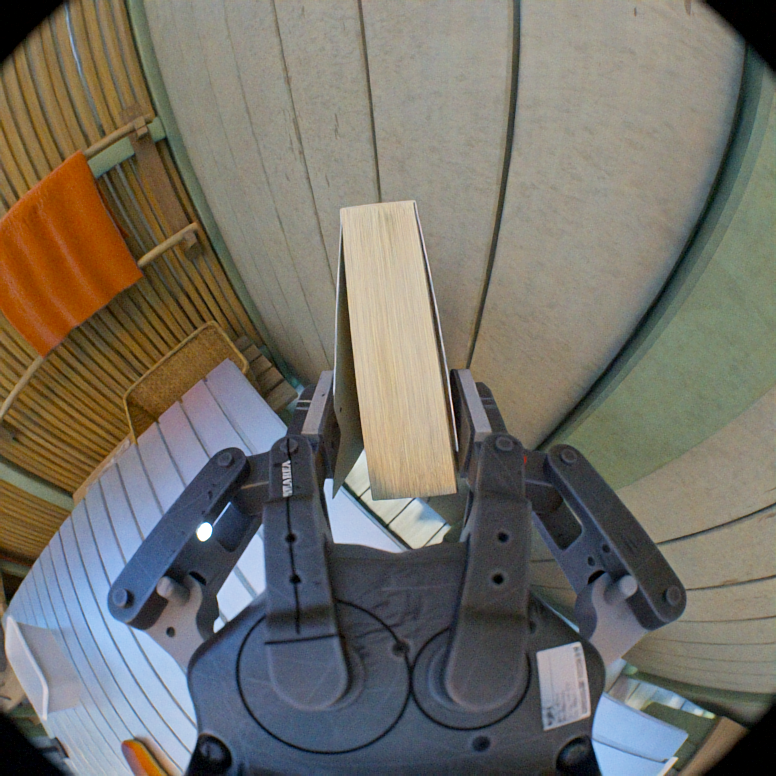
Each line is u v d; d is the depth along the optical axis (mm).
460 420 98
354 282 102
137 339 679
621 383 133
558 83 73
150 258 512
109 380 655
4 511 397
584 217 118
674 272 102
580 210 117
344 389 120
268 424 422
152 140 381
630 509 215
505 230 162
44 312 345
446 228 196
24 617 175
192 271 704
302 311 572
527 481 74
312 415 93
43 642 145
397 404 105
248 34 133
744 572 100
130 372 706
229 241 656
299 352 838
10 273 234
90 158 268
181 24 135
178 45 179
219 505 66
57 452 570
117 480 378
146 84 282
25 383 363
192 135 381
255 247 534
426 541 948
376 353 102
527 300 187
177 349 718
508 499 59
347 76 139
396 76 122
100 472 668
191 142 408
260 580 303
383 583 51
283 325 775
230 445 407
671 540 185
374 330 102
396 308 101
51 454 551
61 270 343
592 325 157
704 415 95
